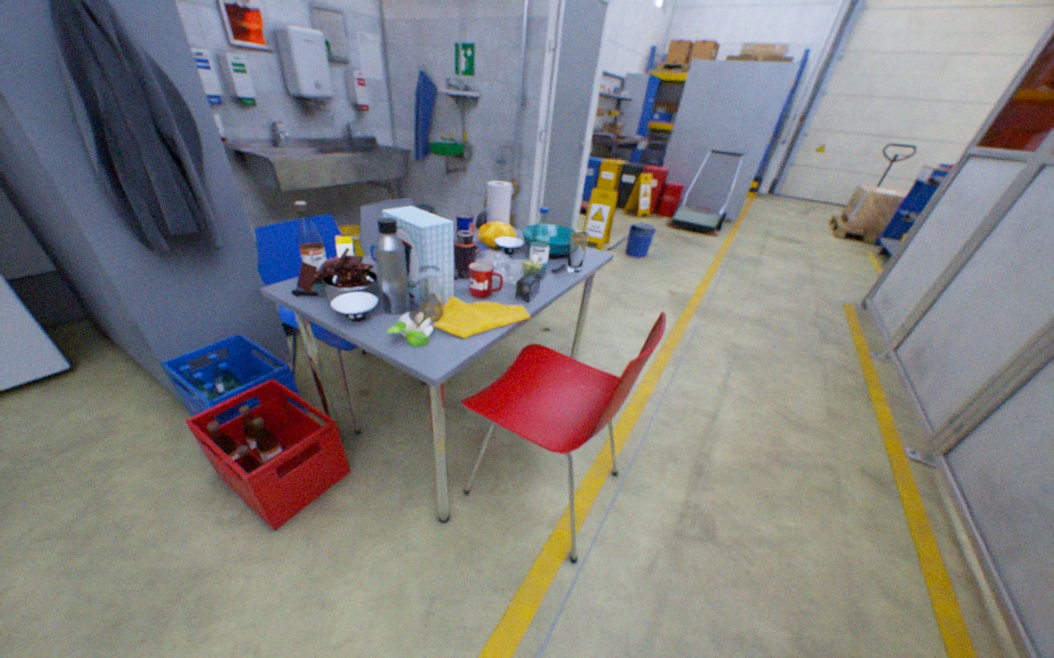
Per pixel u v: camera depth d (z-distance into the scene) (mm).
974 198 2313
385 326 1028
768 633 1119
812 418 1976
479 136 2991
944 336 2034
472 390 1942
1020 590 1153
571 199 3611
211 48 2226
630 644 1068
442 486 1205
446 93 2857
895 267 3011
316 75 2584
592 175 5981
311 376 1931
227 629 1021
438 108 3081
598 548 1294
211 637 1004
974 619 1200
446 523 1325
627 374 869
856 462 1736
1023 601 1132
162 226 1342
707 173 5556
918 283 2546
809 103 7601
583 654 1039
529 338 2420
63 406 1630
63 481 1340
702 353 2439
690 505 1469
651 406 1951
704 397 2051
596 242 4088
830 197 7944
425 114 3082
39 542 1165
